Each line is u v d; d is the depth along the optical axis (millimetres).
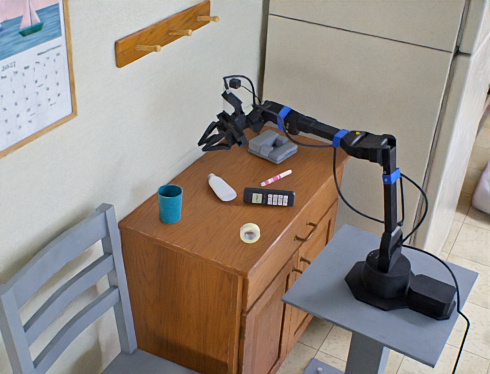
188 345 2007
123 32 1658
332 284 1844
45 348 1593
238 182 2106
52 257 1551
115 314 1859
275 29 2336
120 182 1849
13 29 1302
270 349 2189
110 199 1829
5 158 1417
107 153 1751
